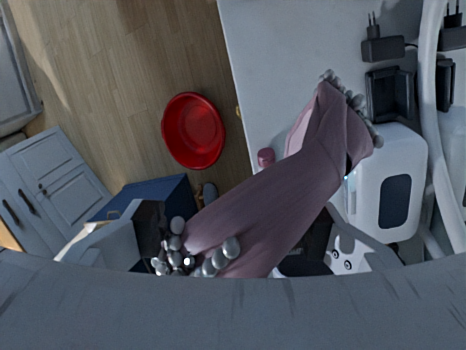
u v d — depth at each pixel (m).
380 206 0.310
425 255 0.446
